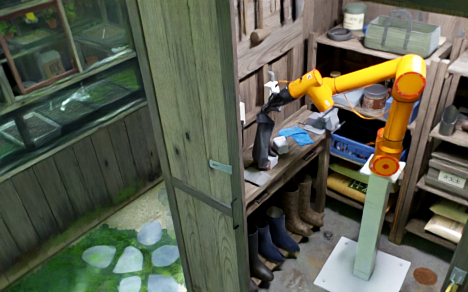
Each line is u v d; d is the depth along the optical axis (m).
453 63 2.243
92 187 3.142
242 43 2.154
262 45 2.287
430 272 2.790
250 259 2.710
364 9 2.587
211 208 2.034
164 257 3.045
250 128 2.606
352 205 3.102
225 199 1.915
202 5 1.408
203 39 1.485
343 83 2.043
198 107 1.698
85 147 2.966
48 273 2.988
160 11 1.554
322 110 2.043
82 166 3.006
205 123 1.722
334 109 2.610
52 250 3.079
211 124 1.700
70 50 2.666
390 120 1.938
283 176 2.516
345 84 2.040
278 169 2.389
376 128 3.154
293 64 2.625
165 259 3.030
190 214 2.200
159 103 1.860
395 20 2.426
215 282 2.422
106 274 2.958
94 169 3.095
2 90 2.424
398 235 2.969
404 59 1.861
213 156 1.804
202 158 1.865
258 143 2.246
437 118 2.719
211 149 1.787
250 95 2.479
